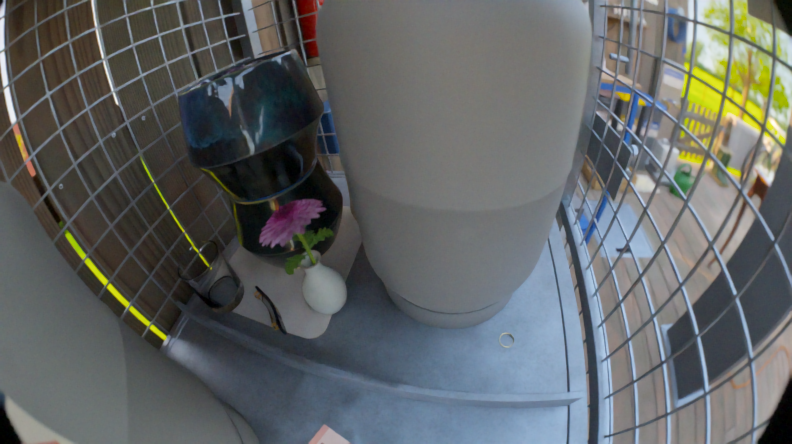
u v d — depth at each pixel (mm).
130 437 57
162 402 104
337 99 173
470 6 97
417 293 249
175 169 357
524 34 101
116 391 69
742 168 1097
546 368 242
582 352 242
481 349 279
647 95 1468
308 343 310
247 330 327
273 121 249
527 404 200
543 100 123
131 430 61
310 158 333
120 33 193
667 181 1457
